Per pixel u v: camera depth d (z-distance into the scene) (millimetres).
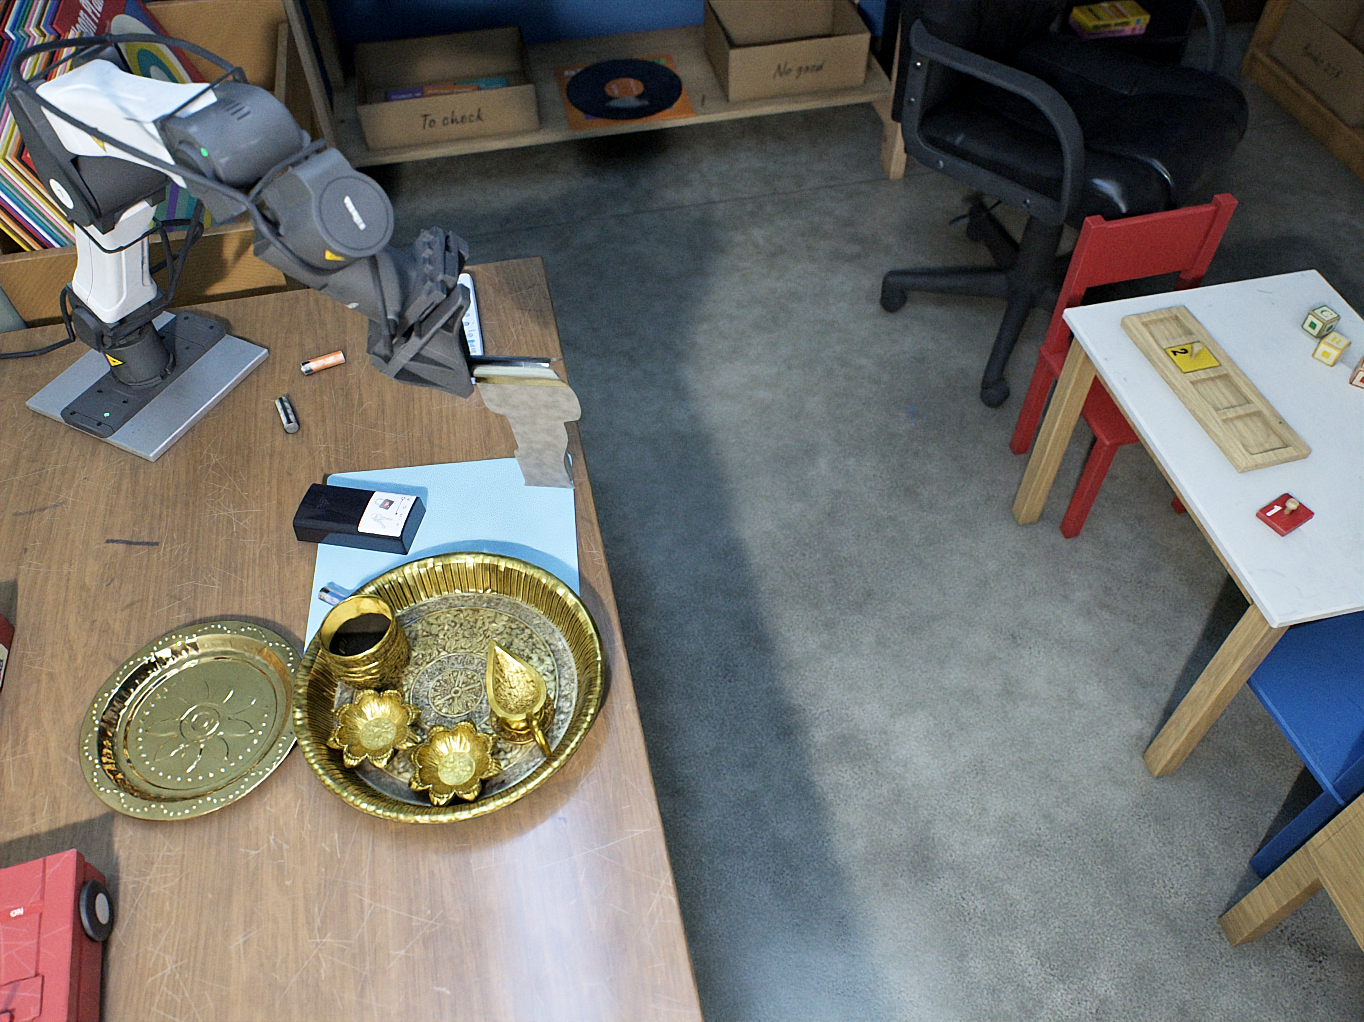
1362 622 1582
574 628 993
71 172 864
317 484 1100
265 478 1150
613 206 2743
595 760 934
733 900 1611
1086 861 1641
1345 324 1671
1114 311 1698
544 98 2703
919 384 2312
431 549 1079
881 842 1665
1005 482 2131
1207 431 1524
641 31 2919
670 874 870
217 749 945
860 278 2544
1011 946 1563
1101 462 1868
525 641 1008
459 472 1145
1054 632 1906
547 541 1084
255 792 920
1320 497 1449
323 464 1161
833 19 2842
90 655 1010
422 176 2841
